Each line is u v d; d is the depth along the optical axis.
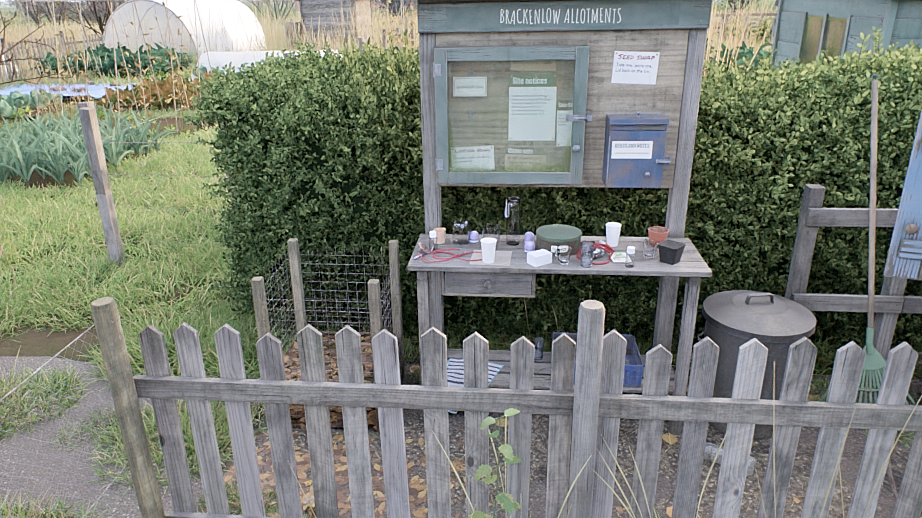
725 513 2.090
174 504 2.319
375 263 3.923
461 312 4.012
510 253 3.037
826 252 3.420
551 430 2.049
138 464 2.149
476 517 2.007
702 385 1.939
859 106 3.317
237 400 2.103
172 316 4.243
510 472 2.121
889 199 3.391
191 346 2.078
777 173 3.402
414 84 3.570
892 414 1.881
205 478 2.262
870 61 3.457
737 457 2.013
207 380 2.095
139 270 4.873
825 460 1.985
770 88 3.559
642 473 2.069
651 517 2.125
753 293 3.130
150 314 4.329
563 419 2.030
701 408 1.939
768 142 3.223
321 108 3.651
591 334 1.810
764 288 3.583
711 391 1.943
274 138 3.651
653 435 2.017
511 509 1.920
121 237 5.525
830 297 3.292
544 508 2.682
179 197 6.754
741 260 3.597
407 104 3.519
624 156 2.937
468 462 2.124
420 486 2.813
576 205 3.521
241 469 2.232
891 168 3.421
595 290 3.820
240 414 2.151
